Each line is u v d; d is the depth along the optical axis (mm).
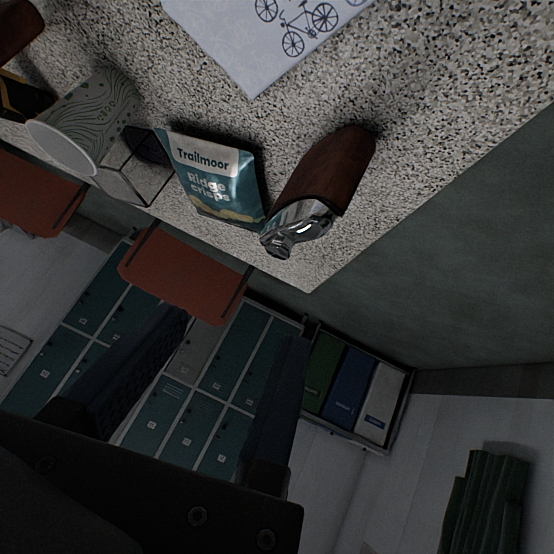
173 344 145
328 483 3361
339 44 277
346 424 3153
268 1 256
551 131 996
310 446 3428
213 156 430
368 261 2038
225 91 368
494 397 2417
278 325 3254
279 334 3231
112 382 111
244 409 2987
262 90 324
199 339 3024
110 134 407
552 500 1759
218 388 2996
